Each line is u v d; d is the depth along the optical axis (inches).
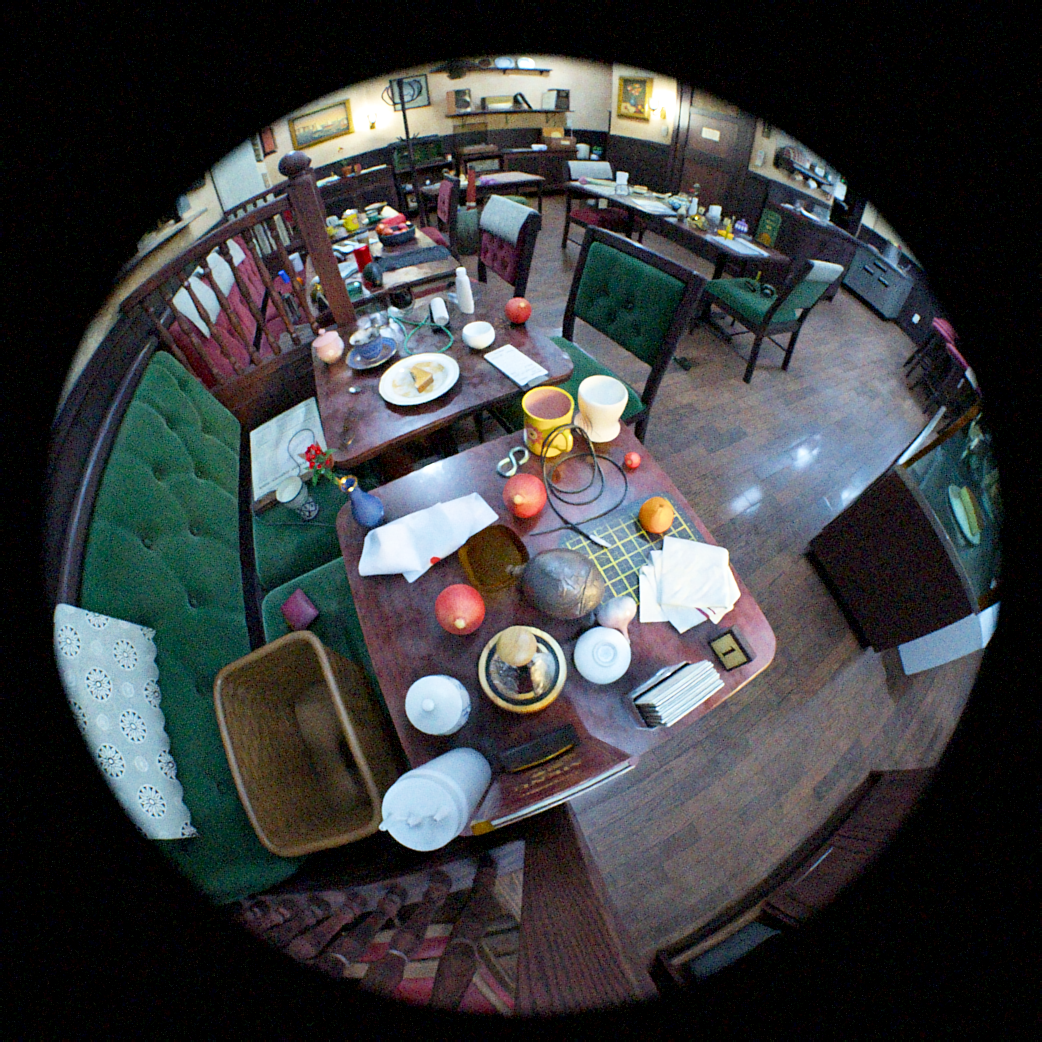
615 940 4.90
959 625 26.49
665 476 25.23
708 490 54.37
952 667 35.40
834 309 93.94
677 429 60.38
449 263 44.02
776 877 27.10
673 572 21.06
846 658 40.48
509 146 119.88
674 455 57.65
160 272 19.16
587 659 18.13
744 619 20.24
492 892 30.26
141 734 11.69
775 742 36.59
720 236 55.01
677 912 27.14
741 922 22.05
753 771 35.23
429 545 22.27
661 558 21.50
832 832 27.92
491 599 21.50
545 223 116.88
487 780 15.44
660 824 33.49
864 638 39.97
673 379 66.85
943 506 24.52
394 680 19.35
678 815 33.80
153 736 12.93
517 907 22.43
